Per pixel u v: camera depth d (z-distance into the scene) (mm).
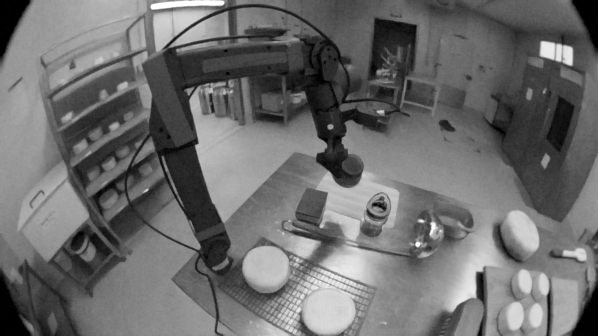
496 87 3645
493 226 467
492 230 455
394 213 562
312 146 2606
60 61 533
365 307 347
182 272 398
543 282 173
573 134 612
